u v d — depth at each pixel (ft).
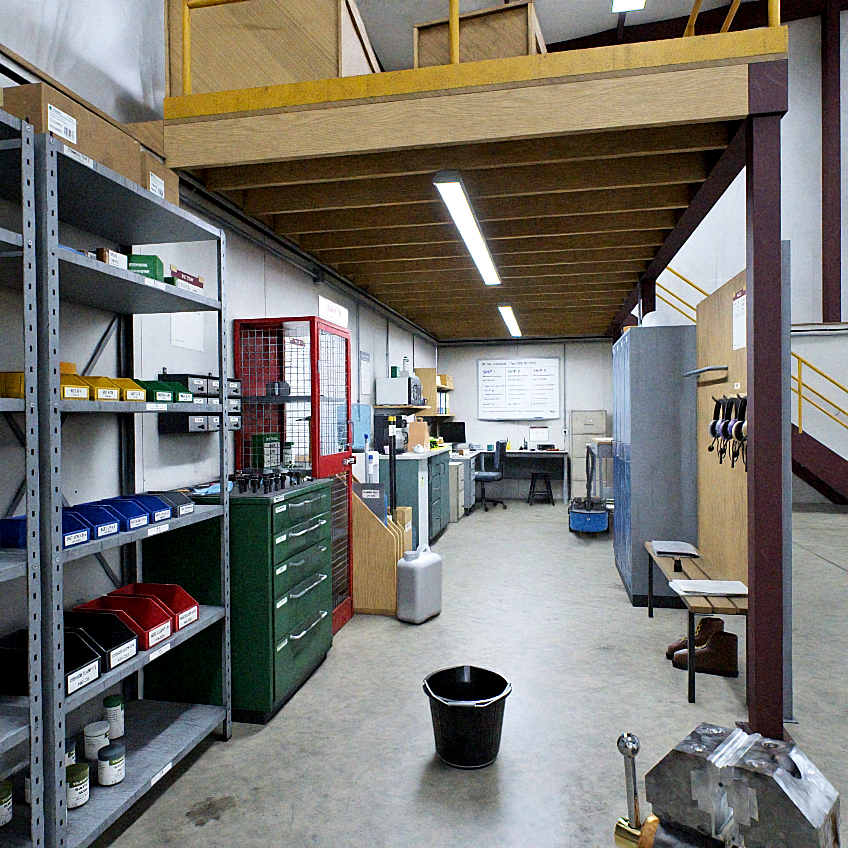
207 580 8.812
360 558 13.481
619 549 16.166
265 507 8.635
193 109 9.496
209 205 10.875
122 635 6.721
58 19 11.184
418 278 17.964
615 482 17.155
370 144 8.979
